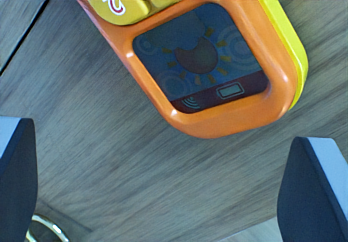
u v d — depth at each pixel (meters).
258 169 0.278
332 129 0.241
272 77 0.202
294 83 0.207
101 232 0.386
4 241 0.081
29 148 0.095
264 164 0.273
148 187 0.327
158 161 0.306
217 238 0.333
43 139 0.338
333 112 0.235
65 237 0.392
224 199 0.305
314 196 0.085
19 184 0.089
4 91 0.321
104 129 0.307
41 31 0.275
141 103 0.280
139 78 0.230
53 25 0.268
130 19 0.207
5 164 0.080
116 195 0.346
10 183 0.082
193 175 0.302
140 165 0.315
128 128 0.298
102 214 0.369
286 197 0.102
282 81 0.203
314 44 0.217
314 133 0.247
